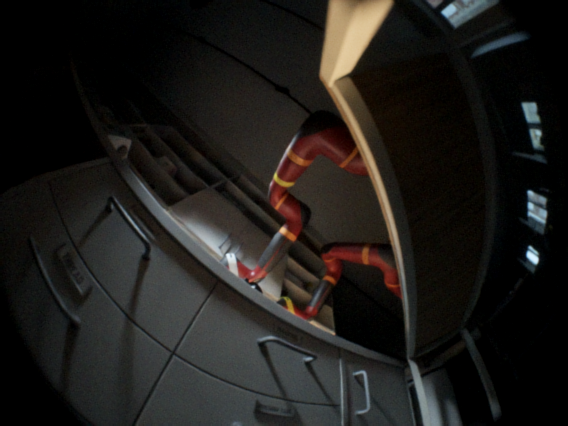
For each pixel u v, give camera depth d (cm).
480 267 25.4
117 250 18.9
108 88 99.0
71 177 15.4
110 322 11.0
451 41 10.3
